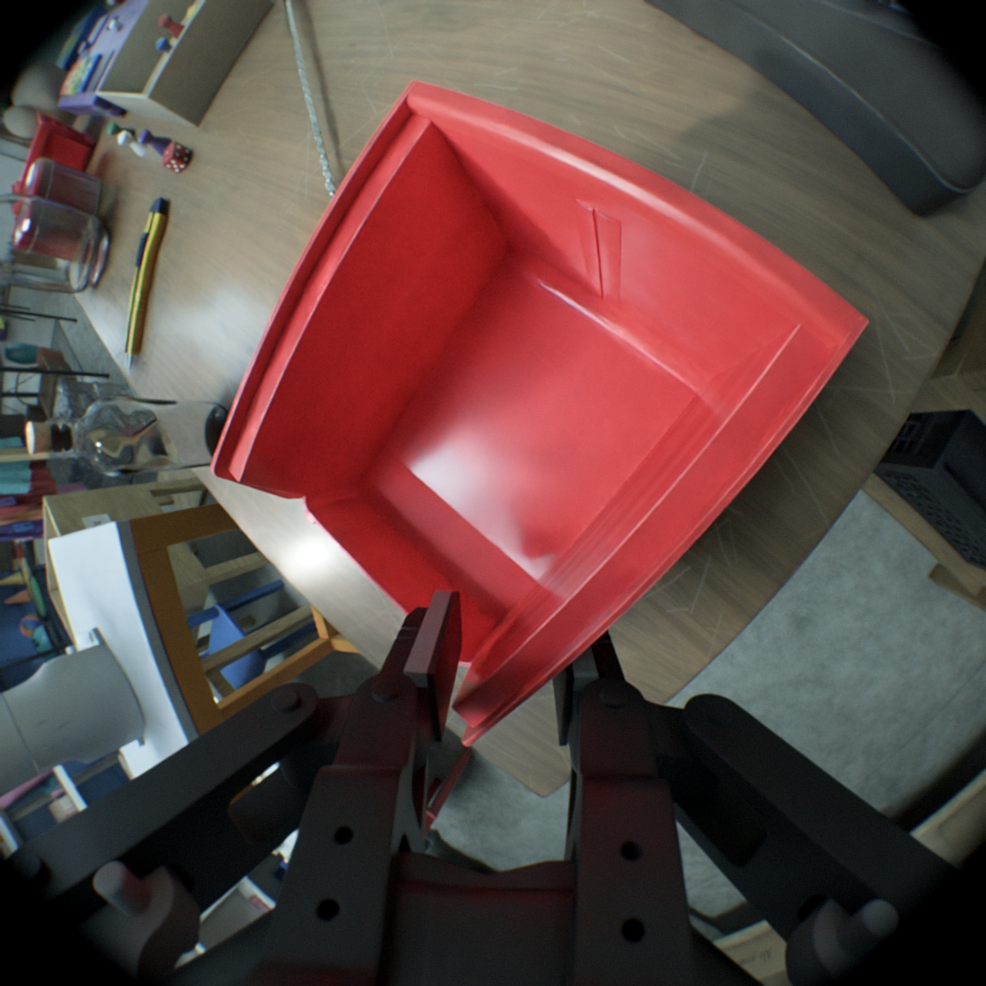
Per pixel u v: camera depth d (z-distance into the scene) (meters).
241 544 1.345
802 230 0.099
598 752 0.051
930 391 0.207
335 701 0.067
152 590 0.323
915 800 0.613
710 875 0.852
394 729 0.056
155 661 0.306
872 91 0.062
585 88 0.116
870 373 0.097
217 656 0.830
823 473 0.107
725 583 0.122
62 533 0.760
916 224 0.083
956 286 0.081
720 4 0.076
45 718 0.255
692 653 0.128
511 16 0.119
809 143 0.092
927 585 0.616
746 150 0.101
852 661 0.693
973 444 0.449
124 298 0.242
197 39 0.149
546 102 0.121
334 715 0.064
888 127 0.066
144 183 0.226
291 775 0.057
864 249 0.092
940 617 0.603
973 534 0.379
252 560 1.160
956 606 0.586
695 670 0.128
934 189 0.067
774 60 0.081
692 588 0.126
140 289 0.218
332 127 0.156
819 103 0.082
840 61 0.062
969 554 0.455
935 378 0.192
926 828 0.458
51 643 1.181
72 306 1.923
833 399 0.103
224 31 0.157
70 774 1.071
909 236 0.085
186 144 0.202
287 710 0.058
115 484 1.579
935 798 0.586
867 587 0.674
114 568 0.311
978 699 0.552
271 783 0.059
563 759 0.151
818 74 0.072
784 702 0.758
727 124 0.101
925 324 0.088
